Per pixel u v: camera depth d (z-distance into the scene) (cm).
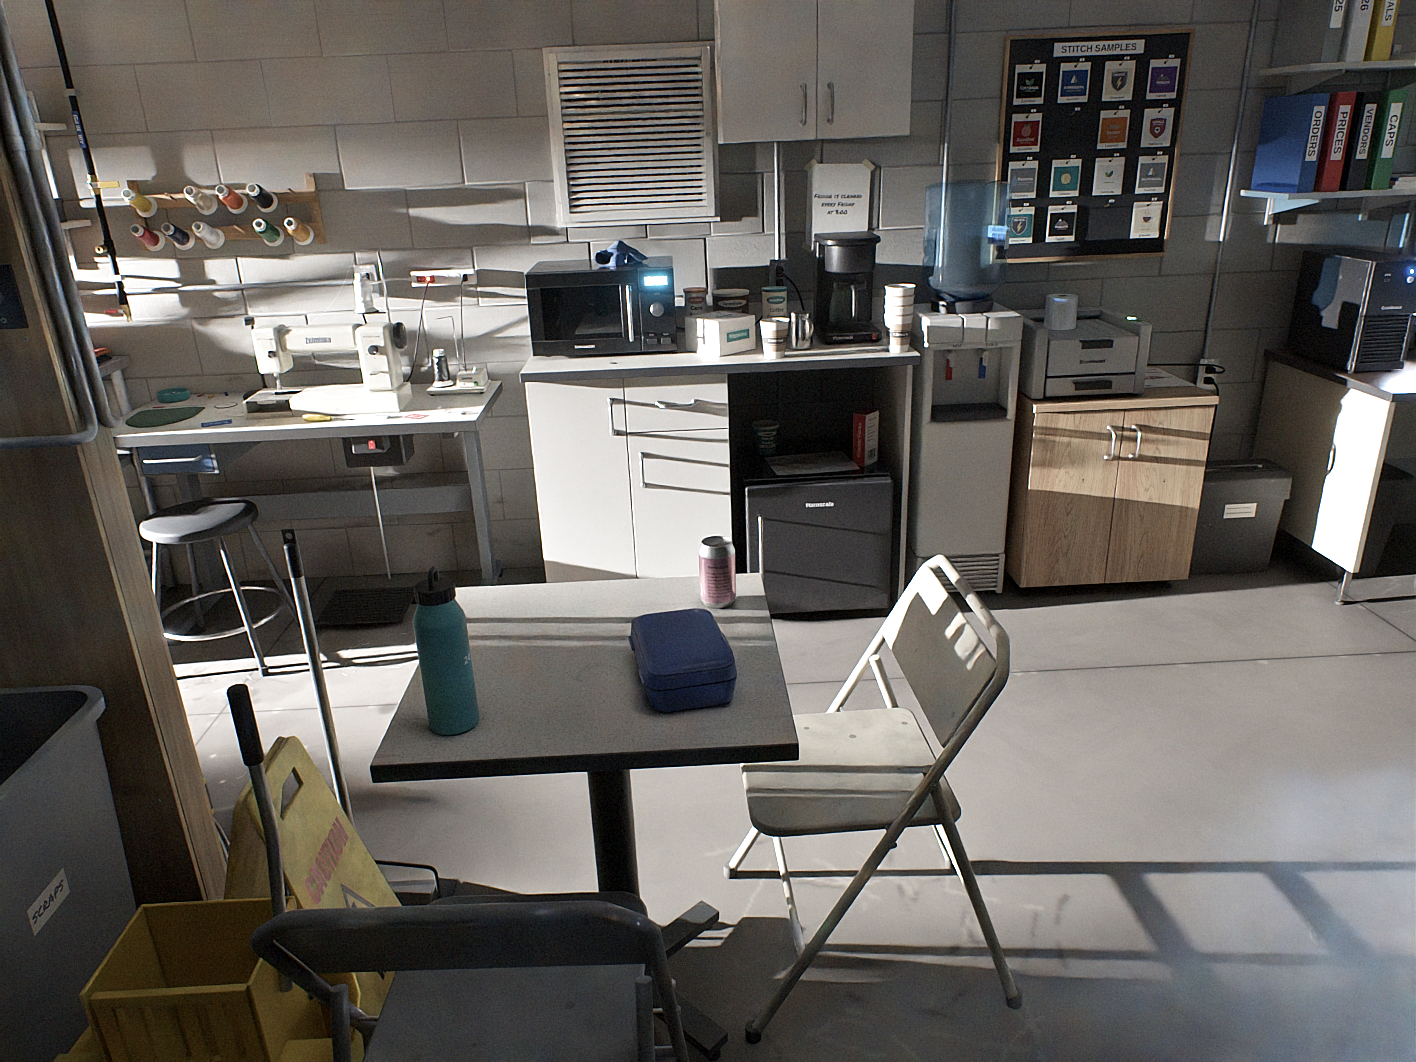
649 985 126.6
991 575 349.1
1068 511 336.4
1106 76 333.0
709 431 312.8
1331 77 315.9
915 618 191.6
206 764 272.8
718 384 307.4
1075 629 327.0
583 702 152.4
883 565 331.4
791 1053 179.6
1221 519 353.1
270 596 376.0
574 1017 135.7
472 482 355.8
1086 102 336.5
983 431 329.3
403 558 389.2
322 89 327.5
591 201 341.5
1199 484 334.6
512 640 172.6
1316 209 353.5
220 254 345.3
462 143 335.1
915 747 192.3
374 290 346.9
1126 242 353.9
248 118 329.9
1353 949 197.1
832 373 368.6
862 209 347.5
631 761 140.1
